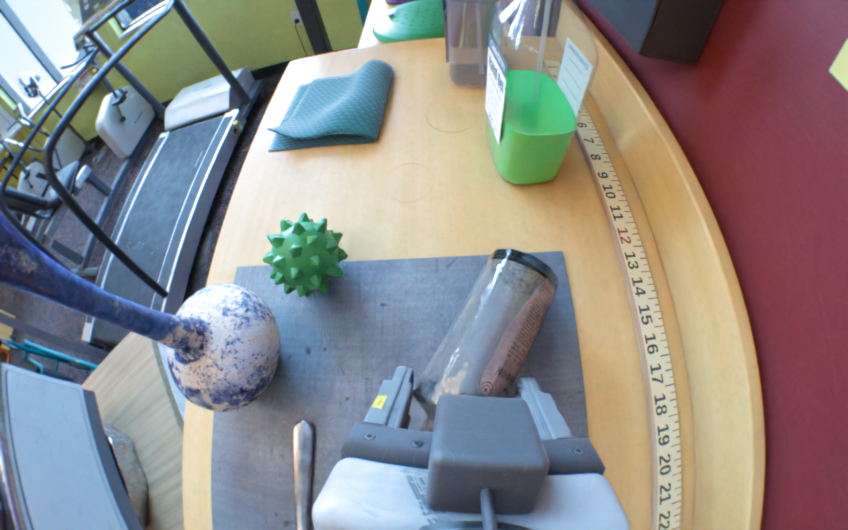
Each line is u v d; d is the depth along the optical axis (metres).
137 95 1.756
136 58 1.626
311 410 0.225
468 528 0.059
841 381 0.065
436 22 0.741
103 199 1.797
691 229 0.202
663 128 0.230
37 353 0.742
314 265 0.221
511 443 0.074
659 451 0.175
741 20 0.114
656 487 0.163
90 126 2.074
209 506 0.190
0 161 1.681
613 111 0.304
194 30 1.151
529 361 0.226
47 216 1.114
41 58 1.201
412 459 0.093
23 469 0.105
